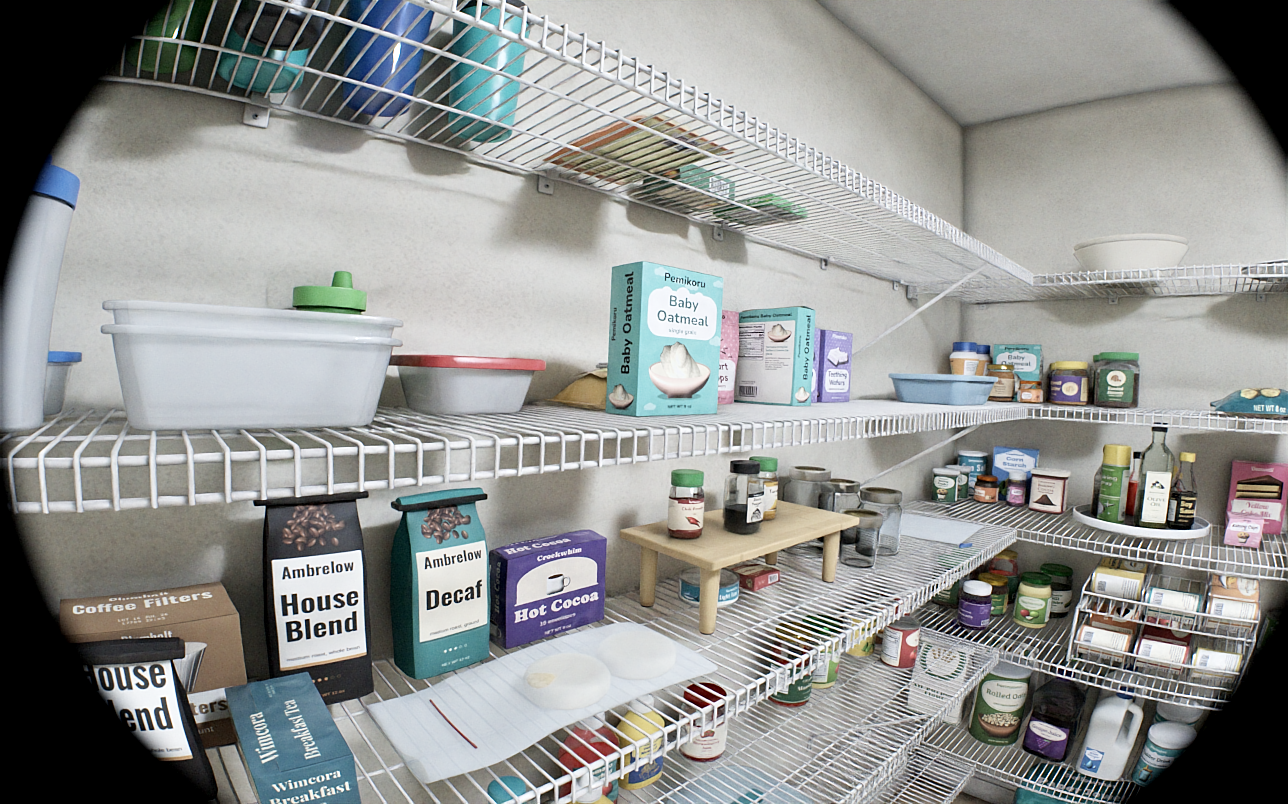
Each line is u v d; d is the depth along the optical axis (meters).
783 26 1.049
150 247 0.449
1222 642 1.171
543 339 0.730
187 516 0.478
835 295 1.204
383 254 0.592
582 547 0.699
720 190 0.761
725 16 0.935
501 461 0.698
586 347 0.776
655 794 0.912
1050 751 1.221
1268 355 1.160
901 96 1.398
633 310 0.573
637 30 0.806
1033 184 1.557
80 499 0.222
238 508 0.508
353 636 0.499
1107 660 1.382
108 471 0.434
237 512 0.508
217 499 0.265
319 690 0.479
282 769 0.307
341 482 0.574
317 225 0.545
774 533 0.784
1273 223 1.134
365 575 0.509
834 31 1.175
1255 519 1.010
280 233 0.523
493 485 0.693
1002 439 1.622
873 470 1.360
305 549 0.479
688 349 0.615
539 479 0.736
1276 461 1.140
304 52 0.458
